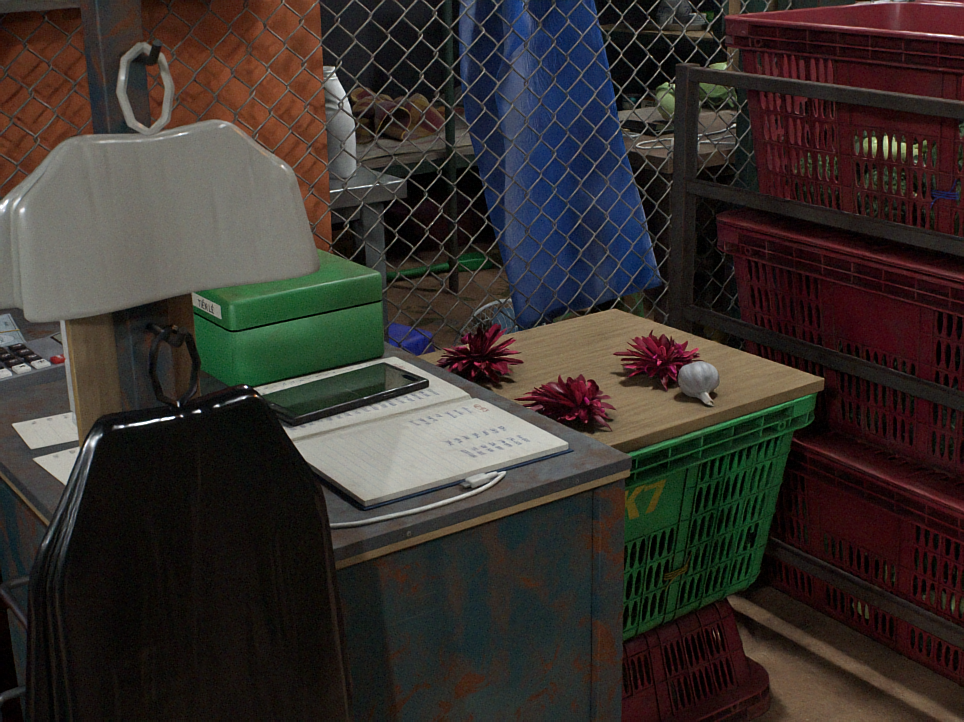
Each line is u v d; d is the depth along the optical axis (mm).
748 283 2371
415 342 3135
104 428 889
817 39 2132
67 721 915
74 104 1829
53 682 909
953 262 2083
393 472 1180
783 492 2399
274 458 966
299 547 992
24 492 1189
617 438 1803
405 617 1141
